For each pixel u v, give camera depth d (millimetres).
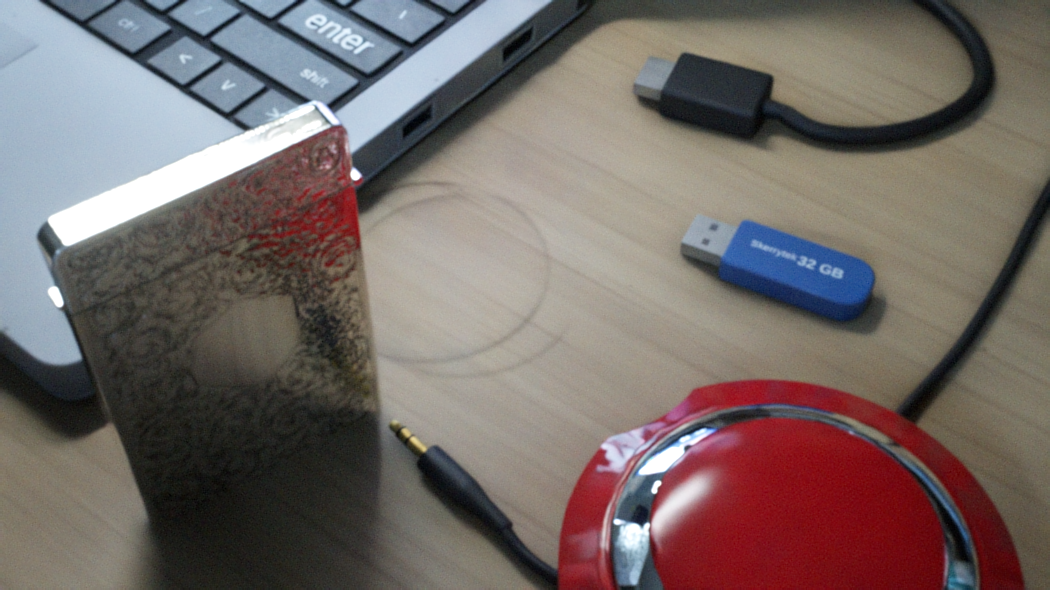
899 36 449
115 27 425
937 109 427
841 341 369
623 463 317
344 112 402
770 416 315
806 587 284
